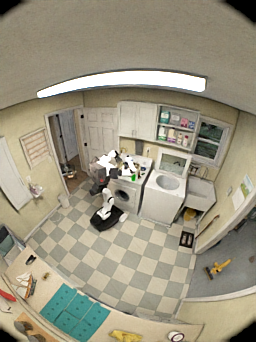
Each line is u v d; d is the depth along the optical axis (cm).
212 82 37.8
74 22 6.7
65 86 61.8
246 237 168.0
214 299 50.4
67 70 36.1
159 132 198.2
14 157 145.6
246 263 115.9
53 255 171.4
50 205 244.2
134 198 225.3
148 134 201.5
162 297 116.7
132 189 214.6
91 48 18.4
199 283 123.5
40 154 191.2
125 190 223.3
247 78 14.0
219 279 115.9
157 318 70.3
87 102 247.5
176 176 223.9
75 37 11.5
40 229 212.4
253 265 101.5
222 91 49.3
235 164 136.7
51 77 41.3
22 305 35.0
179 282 134.7
